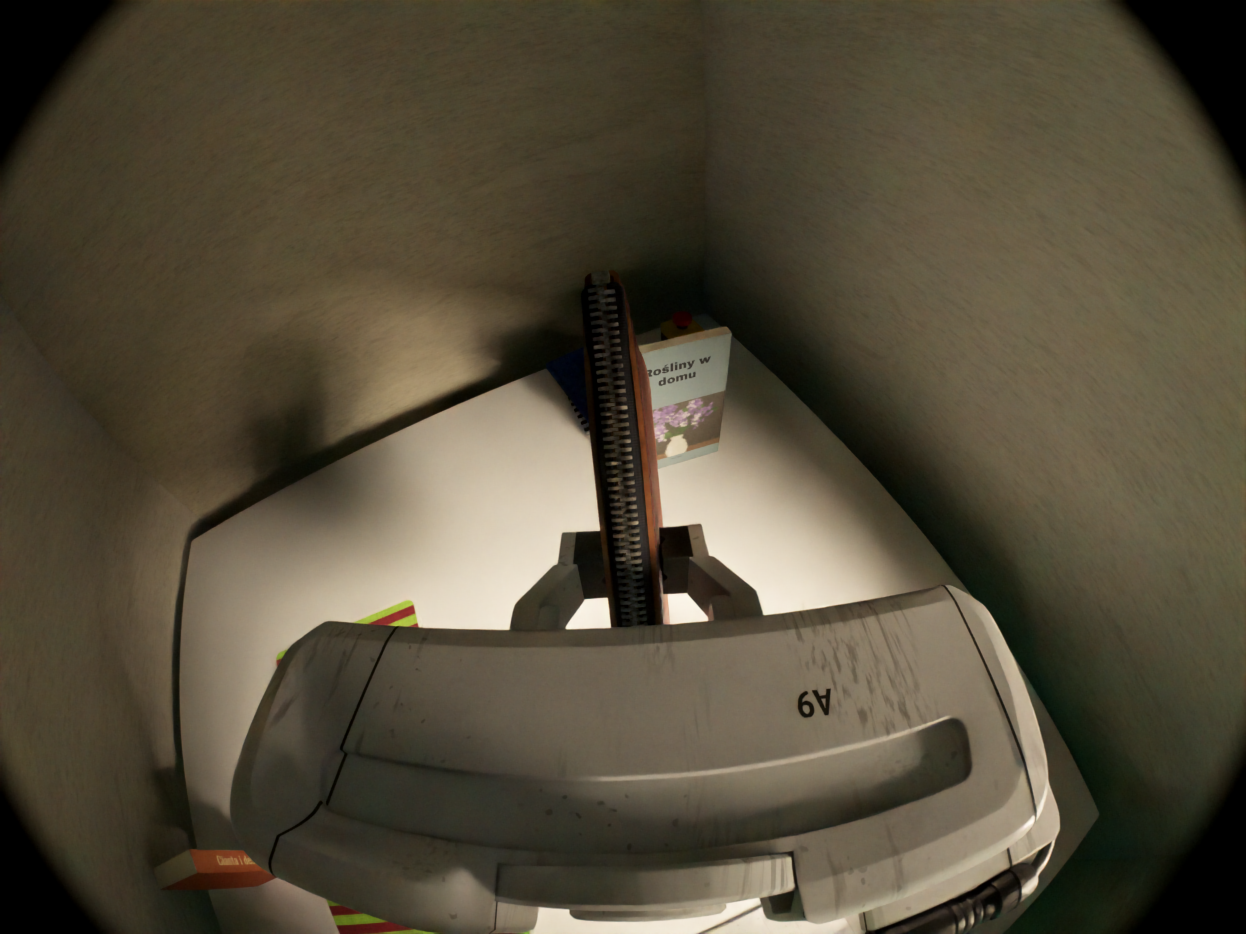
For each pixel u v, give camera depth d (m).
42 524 0.328
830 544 0.605
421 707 0.084
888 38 0.324
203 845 0.333
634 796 0.070
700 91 0.716
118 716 0.372
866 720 0.073
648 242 0.980
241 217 0.520
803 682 0.083
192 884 0.197
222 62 0.293
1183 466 0.211
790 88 0.534
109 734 0.328
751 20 0.489
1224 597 0.146
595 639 0.099
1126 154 0.148
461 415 0.847
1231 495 0.141
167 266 0.481
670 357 0.538
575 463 0.744
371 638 0.100
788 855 0.054
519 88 0.598
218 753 0.446
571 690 0.088
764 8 0.448
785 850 0.055
